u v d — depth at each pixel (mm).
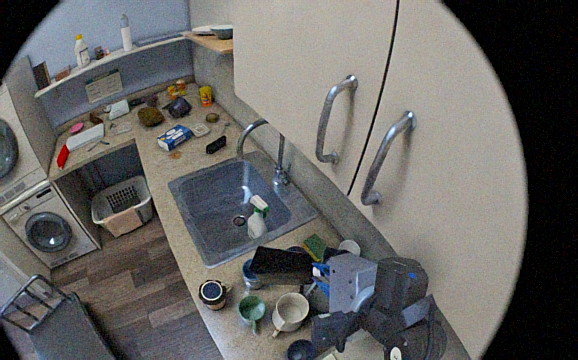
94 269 1816
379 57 221
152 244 2006
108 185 2241
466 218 192
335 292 370
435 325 187
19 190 1156
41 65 996
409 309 212
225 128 1473
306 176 1070
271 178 1194
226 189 1360
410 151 242
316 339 272
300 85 374
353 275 317
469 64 125
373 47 220
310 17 277
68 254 1779
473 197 177
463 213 195
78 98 1515
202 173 1218
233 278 877
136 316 1594
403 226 290
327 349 699
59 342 1109
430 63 166
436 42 146
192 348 1474
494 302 157
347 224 926
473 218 182
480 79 121
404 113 225
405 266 247
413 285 214
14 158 983
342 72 284
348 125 320
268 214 1272
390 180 288
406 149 246
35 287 1414
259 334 744
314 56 314
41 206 1353
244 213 1281
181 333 1541
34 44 945
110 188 2071
